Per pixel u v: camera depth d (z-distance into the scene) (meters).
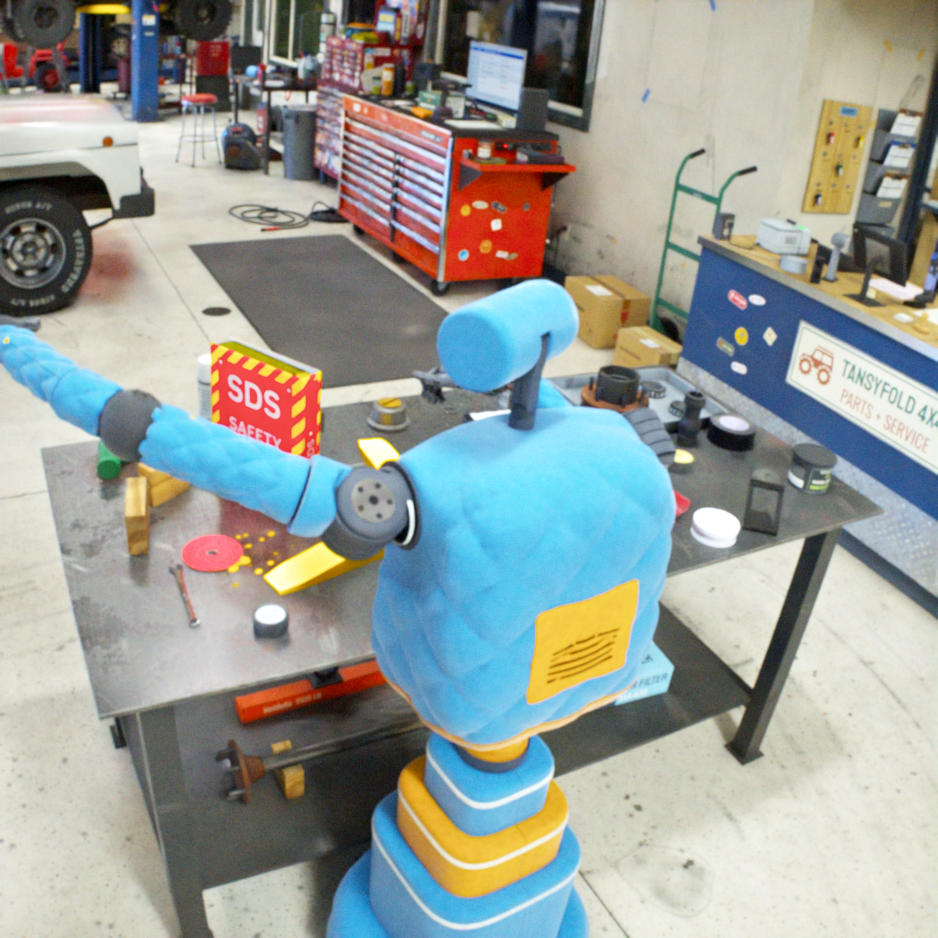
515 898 1.553
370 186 6.282
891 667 2.922
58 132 4.528
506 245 5.681
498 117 5.578
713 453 2.270
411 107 5.986
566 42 8.371
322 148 8.054
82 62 13.074
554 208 6.160
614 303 5.130
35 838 2.024
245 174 8.617
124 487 1.870
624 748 2.248
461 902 1.534
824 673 2.875
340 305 5.464
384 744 2.192
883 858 2.198
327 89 7.820
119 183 4.823
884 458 3.289
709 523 1.901
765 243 3.893
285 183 8.360
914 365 3.098
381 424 2.193
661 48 4.913
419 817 1.568
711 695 2.447
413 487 1.200
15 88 14.590
